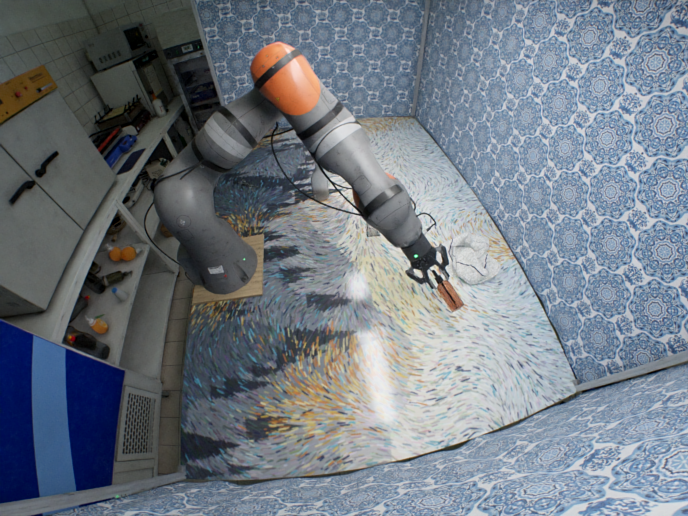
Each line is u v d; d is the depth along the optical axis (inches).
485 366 27.85
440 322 31.57
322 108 19.15
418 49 50.47
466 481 11.74
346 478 20.22
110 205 48.73
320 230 40.94
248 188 47.99
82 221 42.13
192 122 83.63
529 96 26.72
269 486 18.87
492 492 9.05
